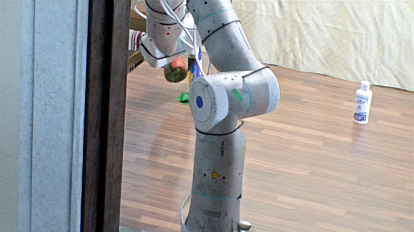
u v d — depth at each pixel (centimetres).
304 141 351.4
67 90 186.3
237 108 278.3
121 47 196.0
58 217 195.8
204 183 286.2
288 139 351.8
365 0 389.3
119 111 201.1
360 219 308.1
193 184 290.0
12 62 190.6
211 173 284.3
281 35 404.8
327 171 333.5
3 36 189.4
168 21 313.5
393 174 334.9
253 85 280.5
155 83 385.1
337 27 396.6
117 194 208.5
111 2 186.4
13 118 194.4
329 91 390.2
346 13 393.3
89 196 196.6
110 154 198.5
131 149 337.1
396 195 322.7
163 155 335.0
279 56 407.8
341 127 363.2
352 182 328.1
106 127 195.0
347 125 365.0
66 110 187.8
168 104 369.6
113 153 199.6
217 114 275.6
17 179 198.6
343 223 305.4
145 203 307.3
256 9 403.6
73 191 193.2
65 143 190.1
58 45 184.0
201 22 288.4
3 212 202.2
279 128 358.9
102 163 197.9
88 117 189.2
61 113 188.3
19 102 192.9
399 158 345.3
